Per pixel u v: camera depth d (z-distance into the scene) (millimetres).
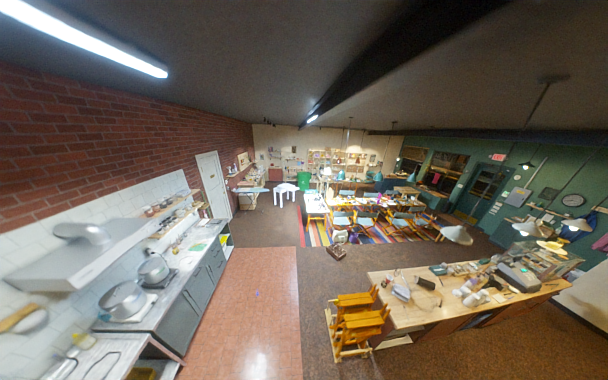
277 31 585
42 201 868
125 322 1161
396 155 8251
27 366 767
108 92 1254
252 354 1678
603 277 1797
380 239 3876
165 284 1496
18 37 544
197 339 1758
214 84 1300
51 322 876
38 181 849
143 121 1643
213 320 1975
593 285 1869
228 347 1718
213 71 1010
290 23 536
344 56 755
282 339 1839
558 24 209
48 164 895
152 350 1383
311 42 652
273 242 3567
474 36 270
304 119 3906
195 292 1830
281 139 7182
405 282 1714
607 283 1768
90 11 432
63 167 976
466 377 1499
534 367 1525
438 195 5573
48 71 859
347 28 545
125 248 1118
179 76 1093
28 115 795
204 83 1271
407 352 1743
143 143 1658
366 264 3075
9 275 719
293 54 766
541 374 1464
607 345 1696
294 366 1604
